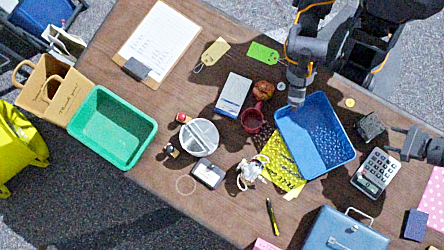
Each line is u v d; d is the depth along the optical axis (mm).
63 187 2663
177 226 2569
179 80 1944
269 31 2727
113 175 2651
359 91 1871
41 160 2675
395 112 1844
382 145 1825
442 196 1771
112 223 2603
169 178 1873
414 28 2656
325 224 1704
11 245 2629
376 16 1653
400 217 1771
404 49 2639
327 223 1704
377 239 1679
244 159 1773
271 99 1896
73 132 1834
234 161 1863
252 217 1818
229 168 1860
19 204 2668
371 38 1843
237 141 1877
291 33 1489
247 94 1908
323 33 2518
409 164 1803
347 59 1870
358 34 1843
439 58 2613
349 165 1822
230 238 1811
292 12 2736
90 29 2826
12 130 2492
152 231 2576
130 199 2618
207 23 1979
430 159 1498
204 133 1855
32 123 2749
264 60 1928
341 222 1700
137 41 1987
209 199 1845
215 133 1885
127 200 2619
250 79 1919
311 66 1452
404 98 2589
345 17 2524
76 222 2621
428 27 2650
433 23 2652
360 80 1926
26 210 2658
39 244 2616
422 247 1745
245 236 1807
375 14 1569
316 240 1696
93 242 2593
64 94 1772
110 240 2587
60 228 2622
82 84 1865
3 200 2680
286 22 2728
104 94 1913
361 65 1940
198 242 2544
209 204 1841
